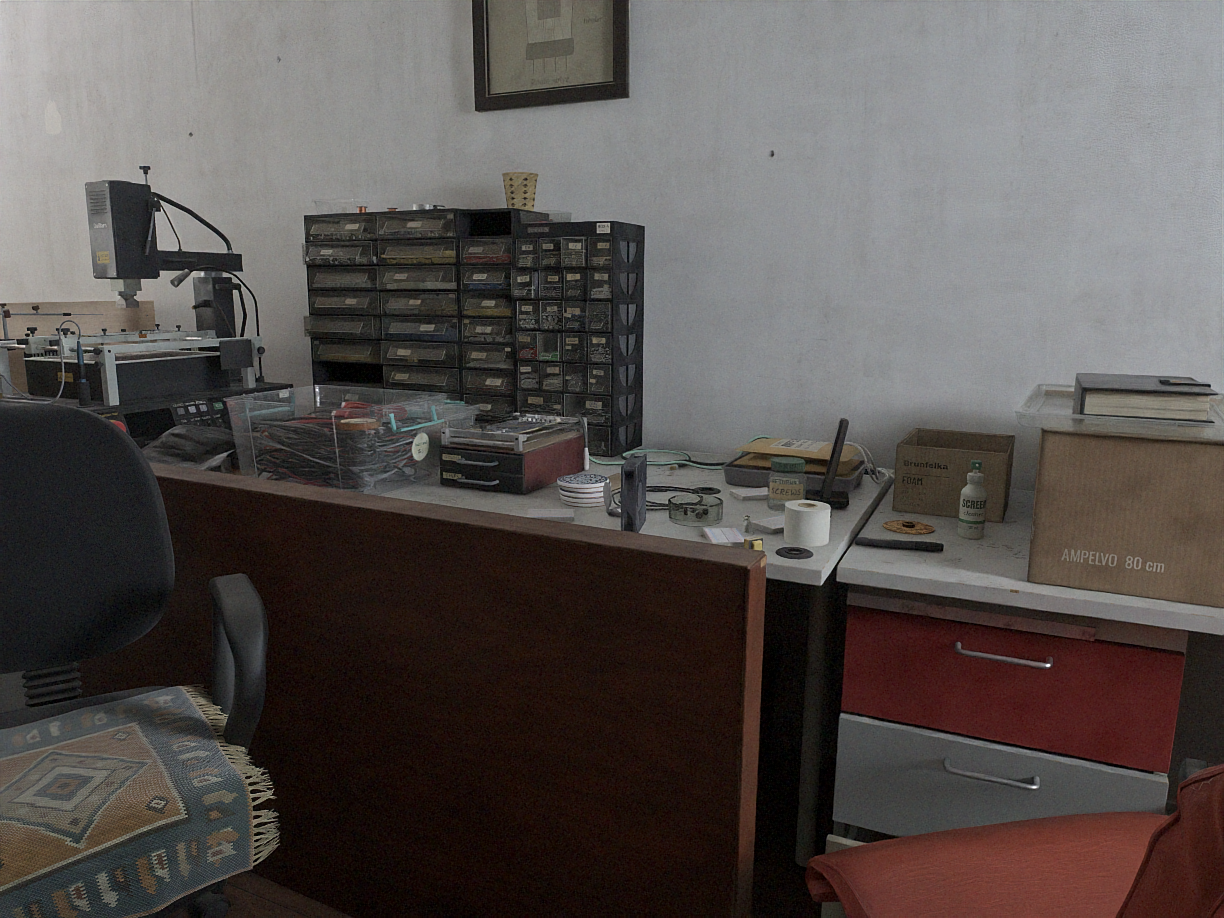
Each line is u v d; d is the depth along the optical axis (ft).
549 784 4.372
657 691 3.990
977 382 6.190
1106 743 4.149
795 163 6.472
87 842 3.679
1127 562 3.953
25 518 4.747
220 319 8.305
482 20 7.260
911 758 4.527
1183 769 4.128
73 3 9.461
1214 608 3.823
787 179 6.517
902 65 6.047
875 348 6.452
